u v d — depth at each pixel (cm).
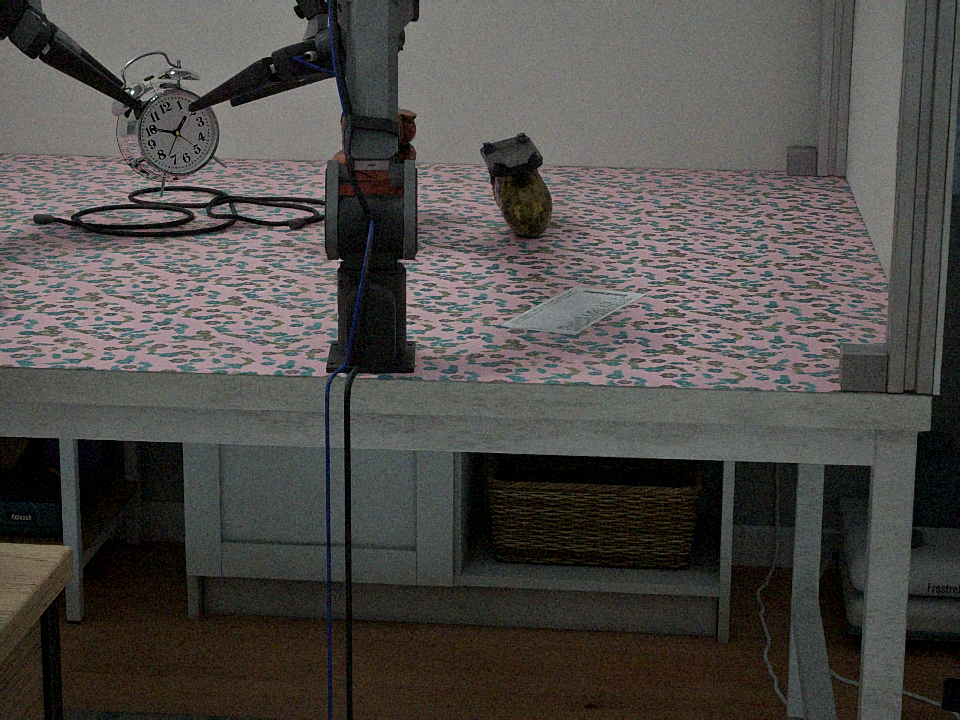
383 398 198.7
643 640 360.5
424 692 339.1
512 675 345.8
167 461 403.7
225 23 310.5
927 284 191.5
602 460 385.5
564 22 306.0
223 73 312.3
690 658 353.2
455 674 346.1
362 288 195.3
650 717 330.5
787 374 200.5
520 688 340.9
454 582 361.8
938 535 362.1
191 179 298.6
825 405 195.0
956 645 359.5
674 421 196.7
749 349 209.4
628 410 196.8
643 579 360.1
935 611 352.9
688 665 350.3
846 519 374.4
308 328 216.4
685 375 199.9
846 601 360.3
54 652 139.2
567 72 307.7
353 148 202.5
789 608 375.2
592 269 244.1
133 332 214.3
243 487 360.3
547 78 308.2
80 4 311.7
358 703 334.8
